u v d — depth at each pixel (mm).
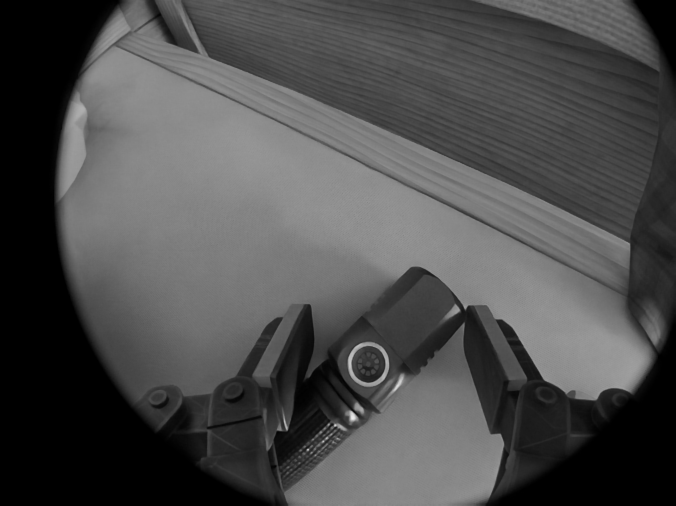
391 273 128
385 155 167
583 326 111
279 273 130
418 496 83
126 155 176
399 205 146
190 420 58
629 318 110
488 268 127
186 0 271
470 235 136
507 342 80
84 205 156
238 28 262
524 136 181
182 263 134
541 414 55
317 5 192
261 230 142
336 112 188
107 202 156
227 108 194
